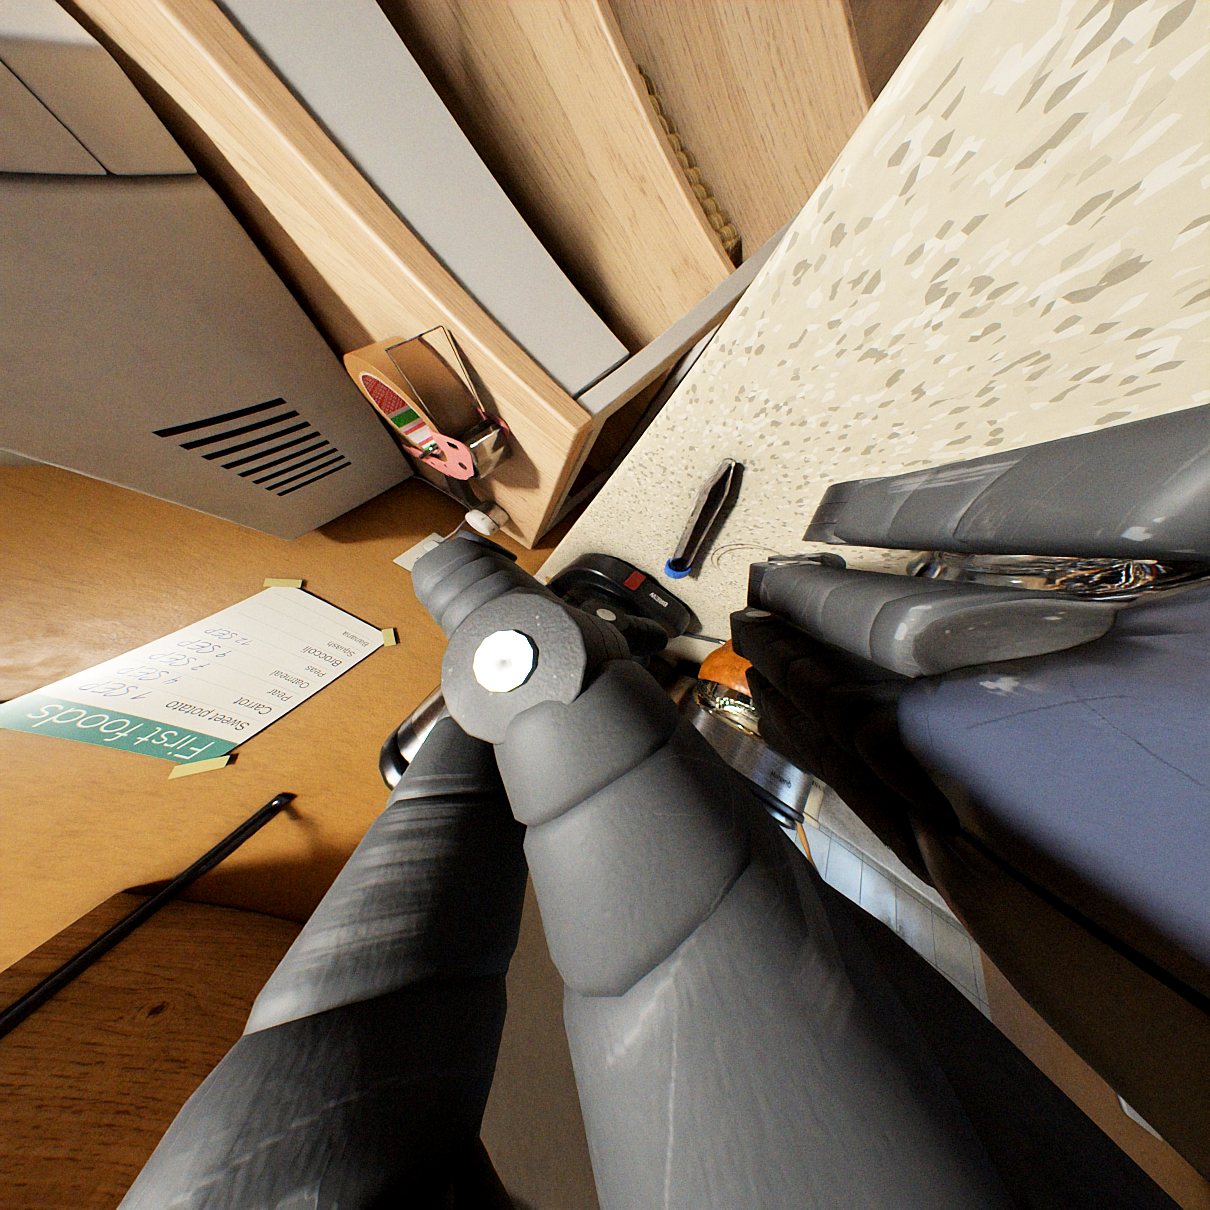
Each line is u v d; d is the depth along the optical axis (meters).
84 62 0.208
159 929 0.407
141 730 0.428
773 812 0.393
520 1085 0.291
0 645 0.417
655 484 0.171
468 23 0.349
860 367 0.090
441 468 0.330
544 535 0.662
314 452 0.383
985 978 0.860
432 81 0.387
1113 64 0.063
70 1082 0.343
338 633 0.498
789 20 0.438
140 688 0.432
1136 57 0.062
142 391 0.270
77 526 0.446
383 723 0.503
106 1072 0.350
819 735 0.058
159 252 0.239
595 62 0.316
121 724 0.425
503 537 0.627
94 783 0.419
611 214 0.360
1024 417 0.087
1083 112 0.065
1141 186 0.067
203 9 0.195
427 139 0.233
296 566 0.500
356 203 0.203
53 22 0.205
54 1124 0.332
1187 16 0.061
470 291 0.227
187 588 0.460
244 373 0.294
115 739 0.423
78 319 0.238
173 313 0.255
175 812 0.432
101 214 0.224
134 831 0.423
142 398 0.272
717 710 0.201
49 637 0.425
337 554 0.520
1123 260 0.071
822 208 0.078
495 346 0.219
